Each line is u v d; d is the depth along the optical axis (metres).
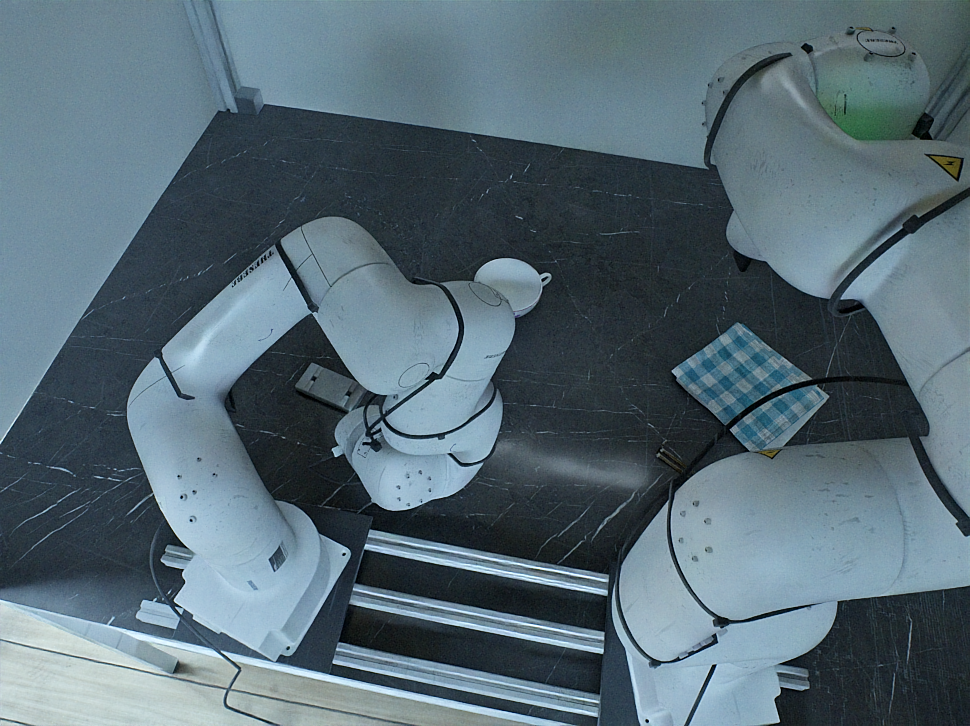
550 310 1.007
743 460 0.331
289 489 0.829
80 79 0.877
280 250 0.535
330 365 0.935
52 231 0.877
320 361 0.938
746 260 0.499
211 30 1.108
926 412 0.300
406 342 0.480
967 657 0.743
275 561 0.619
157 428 0.532
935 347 0.286
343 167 1.171
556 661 0.728
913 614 0.769
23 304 0.847
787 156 0.326
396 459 0.677
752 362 0.957
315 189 1.137
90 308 0.975
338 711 1.366
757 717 0.612
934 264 0.293
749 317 1.015
